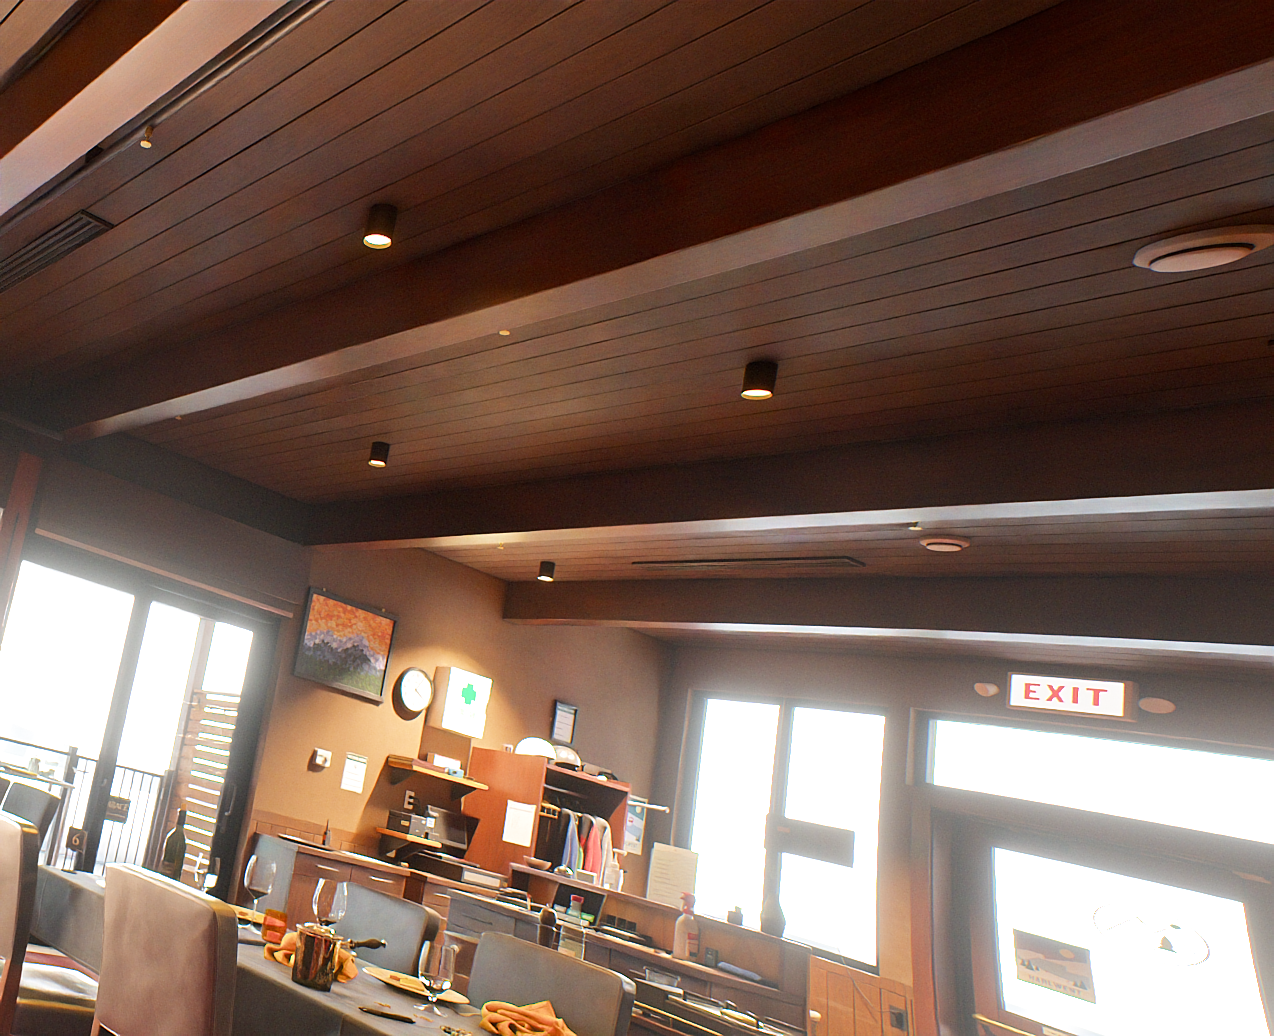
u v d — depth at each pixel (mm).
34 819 5117
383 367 4820
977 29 2568
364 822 7393
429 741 7698
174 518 6690
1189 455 3943
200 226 3966
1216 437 3926
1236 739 6724
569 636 8396
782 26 2580
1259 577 5311
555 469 5588
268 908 6685
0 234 4211
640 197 3111
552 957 3323
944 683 7499
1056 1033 7012
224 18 2455
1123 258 3264
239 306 4544
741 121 2873
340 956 2927
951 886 7363
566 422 4966
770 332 3839
